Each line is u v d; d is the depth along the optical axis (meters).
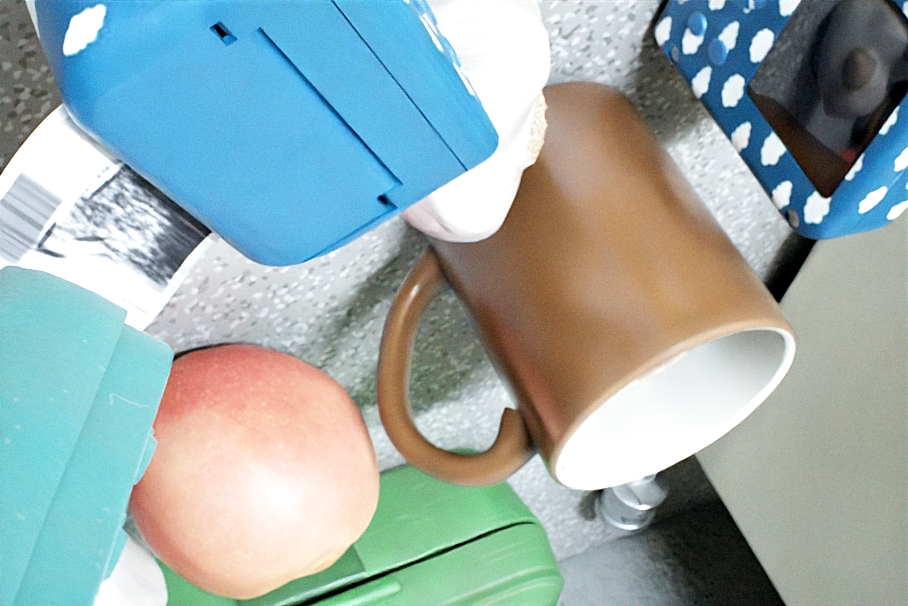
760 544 0.668
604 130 0.421
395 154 0.266
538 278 0.403
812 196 0.386
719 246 0.408
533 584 0.577
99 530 0.065
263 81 0.233
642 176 0.414
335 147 0.257
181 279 0.282
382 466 0.596
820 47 0.375
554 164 0.413
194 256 0.281
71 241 0.252
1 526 0.061
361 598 0.553
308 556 0.428
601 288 0.394
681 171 0.432
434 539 0.577
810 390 0.604
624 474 0.443
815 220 0.386
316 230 0.277
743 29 0.397
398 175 0.272
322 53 0.233
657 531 0.825
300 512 0.422
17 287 0.078
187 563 0.429
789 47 0.384
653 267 0.394
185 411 0.427
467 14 0.346
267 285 0.452
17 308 0.076
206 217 0.258
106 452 0.070
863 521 0.593
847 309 0.568
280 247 0.277
